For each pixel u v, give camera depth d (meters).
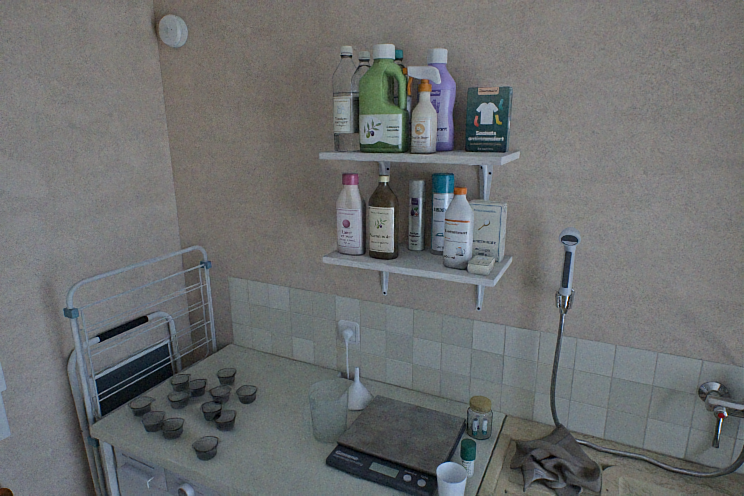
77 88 1.545
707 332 1.208
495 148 1.246
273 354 1.904
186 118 1.816
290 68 1.564
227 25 1.634
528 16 1.220
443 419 1.410
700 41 1.078
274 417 1.498
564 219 1.297
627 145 1.190
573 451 1.324
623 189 1.217
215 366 1.811
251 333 1.926
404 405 1.480
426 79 1.185
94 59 1.585
